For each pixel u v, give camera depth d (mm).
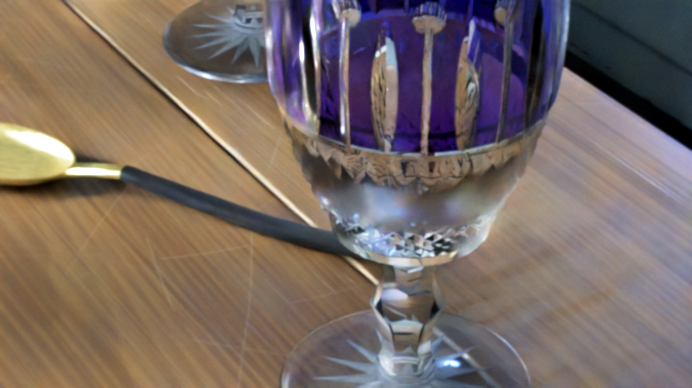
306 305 613
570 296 618
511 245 645
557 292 620
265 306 613
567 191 676
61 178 669
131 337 597
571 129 716
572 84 748
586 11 2064
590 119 723
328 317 607
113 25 793
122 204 667
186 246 644
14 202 668
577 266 634
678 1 1924
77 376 579
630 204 669
